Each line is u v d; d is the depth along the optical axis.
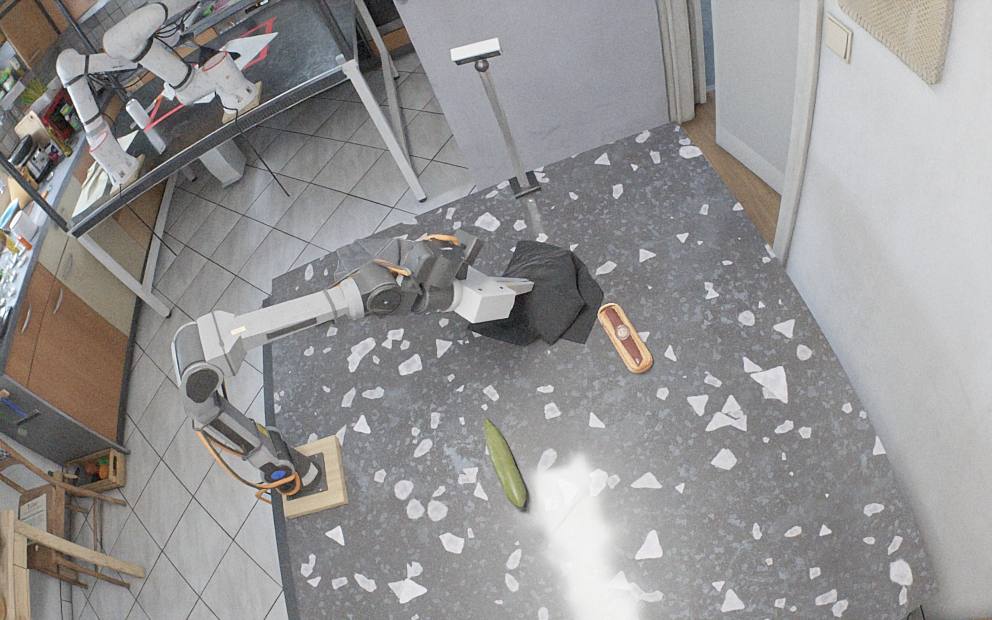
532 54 1.833
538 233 1.162
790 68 1.478
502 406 0.976
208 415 0.704
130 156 1.872
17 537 1.189
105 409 2.063
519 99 1.981
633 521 0.808
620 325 0.959
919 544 0.625
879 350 1.136
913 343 0.967
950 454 0.866
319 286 1.253
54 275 1.937
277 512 0.973
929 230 0.807
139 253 2.683
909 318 0.964
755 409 0.846
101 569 1.823
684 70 2.055
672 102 2.183
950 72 0.584
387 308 0.762
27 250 1.835
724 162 2.106
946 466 0.886
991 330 0.673
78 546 1.470
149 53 1.445
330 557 0.897
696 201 1.100
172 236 2.923
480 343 1.057
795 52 1.409
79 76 1.580
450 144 2.589
